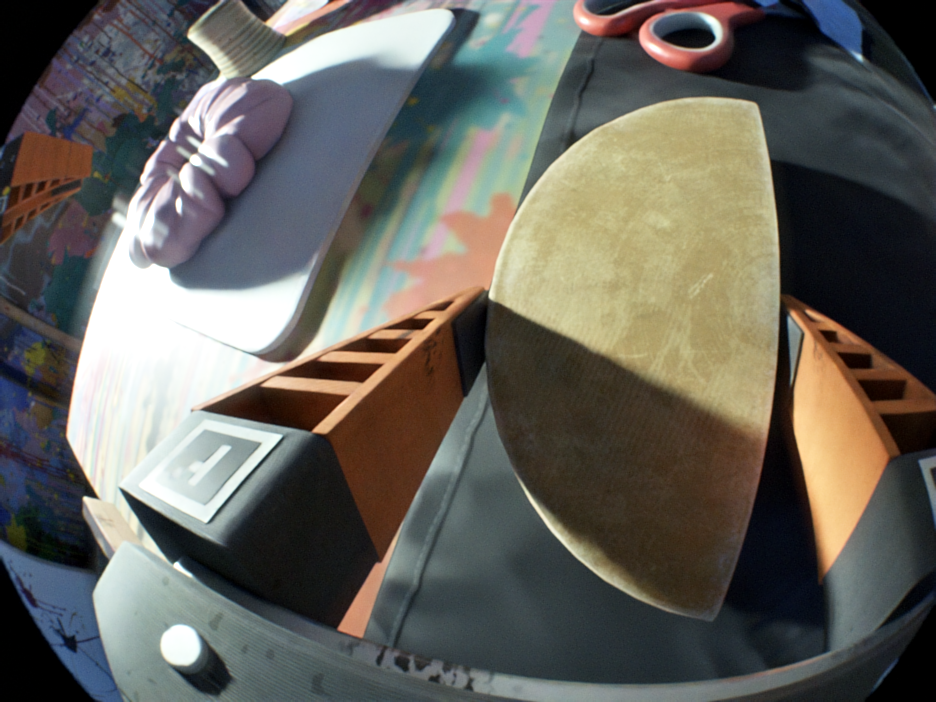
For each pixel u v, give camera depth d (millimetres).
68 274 488
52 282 453
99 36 287
